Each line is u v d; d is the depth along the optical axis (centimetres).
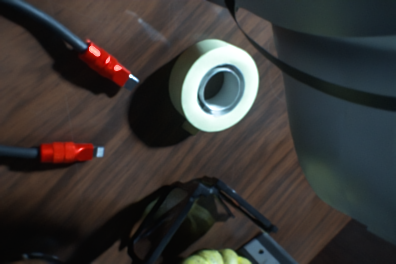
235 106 24.1
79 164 22.7
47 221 23.2
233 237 32.3
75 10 19.1
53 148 20.5
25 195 21.8
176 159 26.0
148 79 22.6
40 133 20.8
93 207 24.4
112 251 26.6
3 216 21.7
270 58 6.1
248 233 33.0
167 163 25.8
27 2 18.0
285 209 34.2
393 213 7.7
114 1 19.8
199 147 26.5
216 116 23.7
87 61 19.5
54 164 21.9
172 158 25.8
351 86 5.9
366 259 117.4
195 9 22.2
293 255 37.9
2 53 18.3
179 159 26.1
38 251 23.7
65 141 21.7
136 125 23.4
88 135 22.2
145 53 21.8
